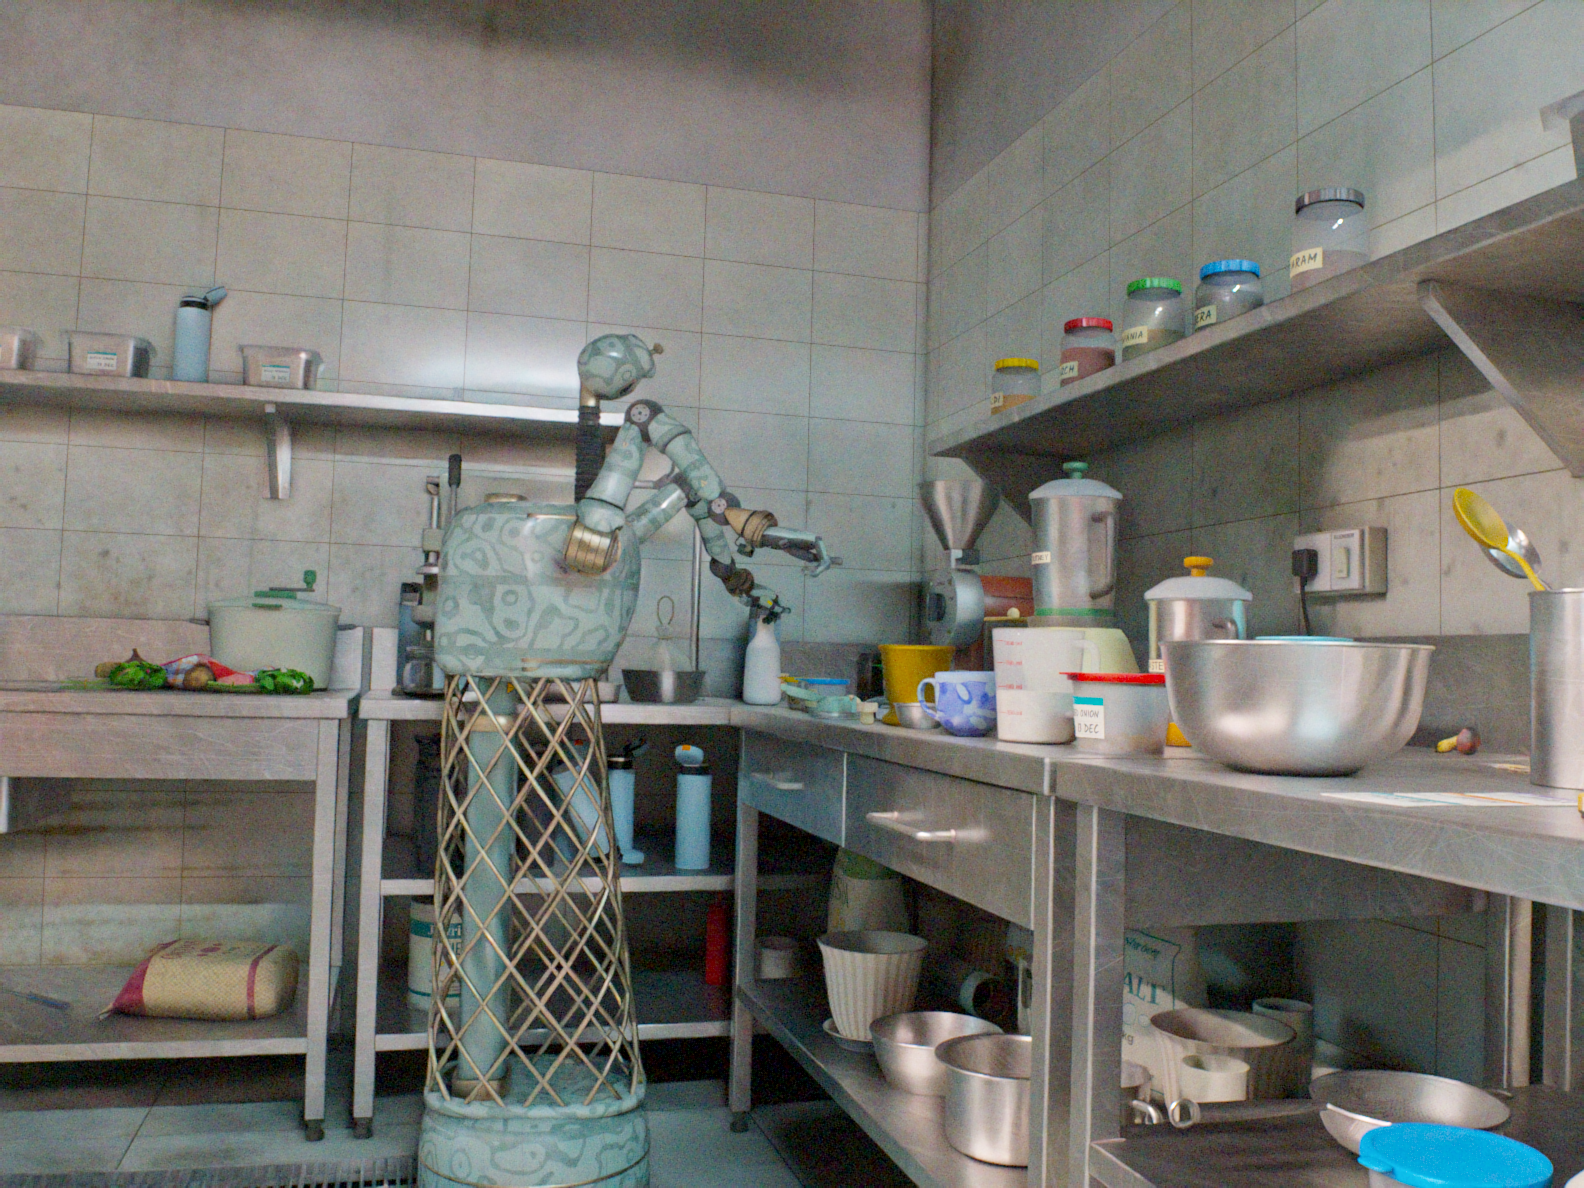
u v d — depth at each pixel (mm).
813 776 2188
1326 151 2015
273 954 2656
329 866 2507
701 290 3456
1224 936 2186
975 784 1564
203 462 3097
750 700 2851
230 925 3061
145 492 3058
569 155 3377
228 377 3122
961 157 3433
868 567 3544
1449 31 1767
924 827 1713
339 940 3067
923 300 3629
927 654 2020
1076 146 2816
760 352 3492
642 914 3330
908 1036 2114
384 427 3200
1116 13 2667
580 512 2149
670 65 3464
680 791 2807
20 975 2840
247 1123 2553
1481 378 1697
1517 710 1581
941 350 3513
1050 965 1367
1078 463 1871
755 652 2861
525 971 3082
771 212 3520
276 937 3088
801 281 3534
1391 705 1133
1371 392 1900
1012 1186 1610
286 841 3105
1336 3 2000
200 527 3088
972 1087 1697
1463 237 1355
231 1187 2288
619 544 2236
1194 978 1915
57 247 3030
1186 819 1108
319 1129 2487
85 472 3024
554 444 3330
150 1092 2704
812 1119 2701
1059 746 1570
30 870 2948
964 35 3445
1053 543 1837
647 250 3421
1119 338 2611
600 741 2332
